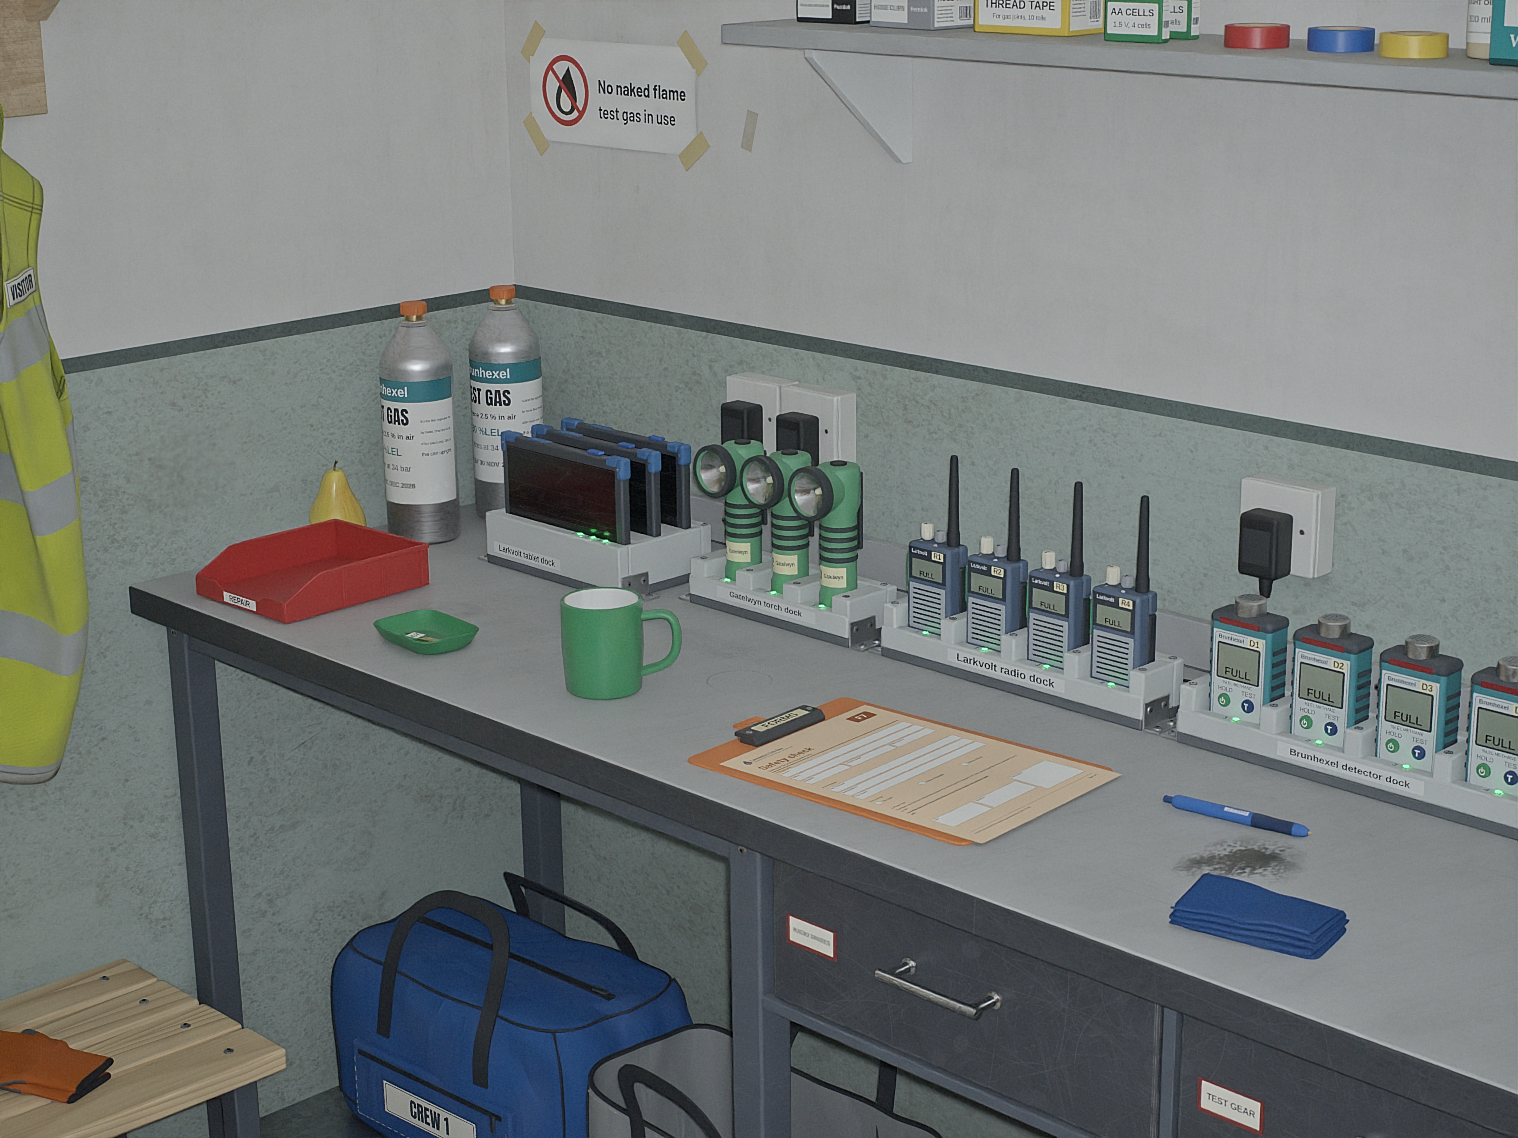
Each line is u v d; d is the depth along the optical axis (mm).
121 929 2991
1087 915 1966
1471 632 2324
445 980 2945
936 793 2212
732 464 2689
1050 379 2624
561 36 3064
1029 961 2023
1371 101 2285
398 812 3259
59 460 2614
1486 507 2286
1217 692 2316
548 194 3143
